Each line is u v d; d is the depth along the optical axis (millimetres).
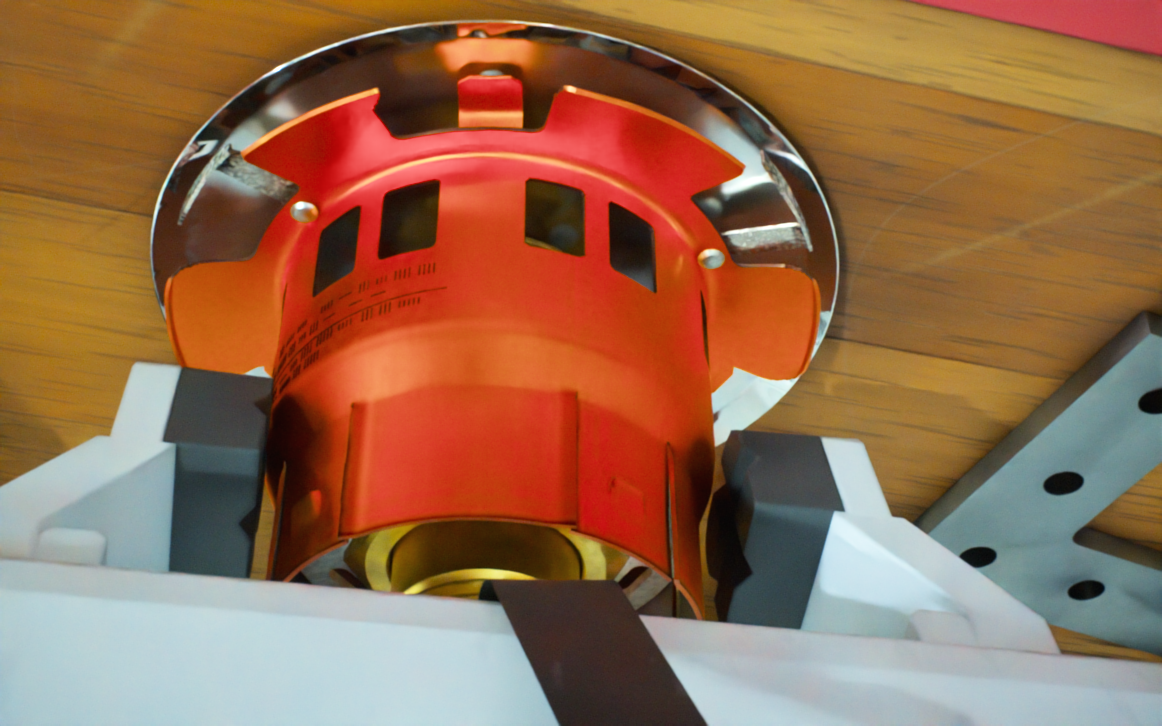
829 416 236
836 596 179
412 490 166
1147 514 253
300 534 172
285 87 190
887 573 172
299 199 197
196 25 185
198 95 192
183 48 187
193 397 176
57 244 210
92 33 186
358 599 139
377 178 194
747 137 196
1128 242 211
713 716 133
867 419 236
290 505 178
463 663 133
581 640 134
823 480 183
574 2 183
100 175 202
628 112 184
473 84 188
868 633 176
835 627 180
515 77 190
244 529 175
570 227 207
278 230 200
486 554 176
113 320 221
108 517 162
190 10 184
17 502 154
